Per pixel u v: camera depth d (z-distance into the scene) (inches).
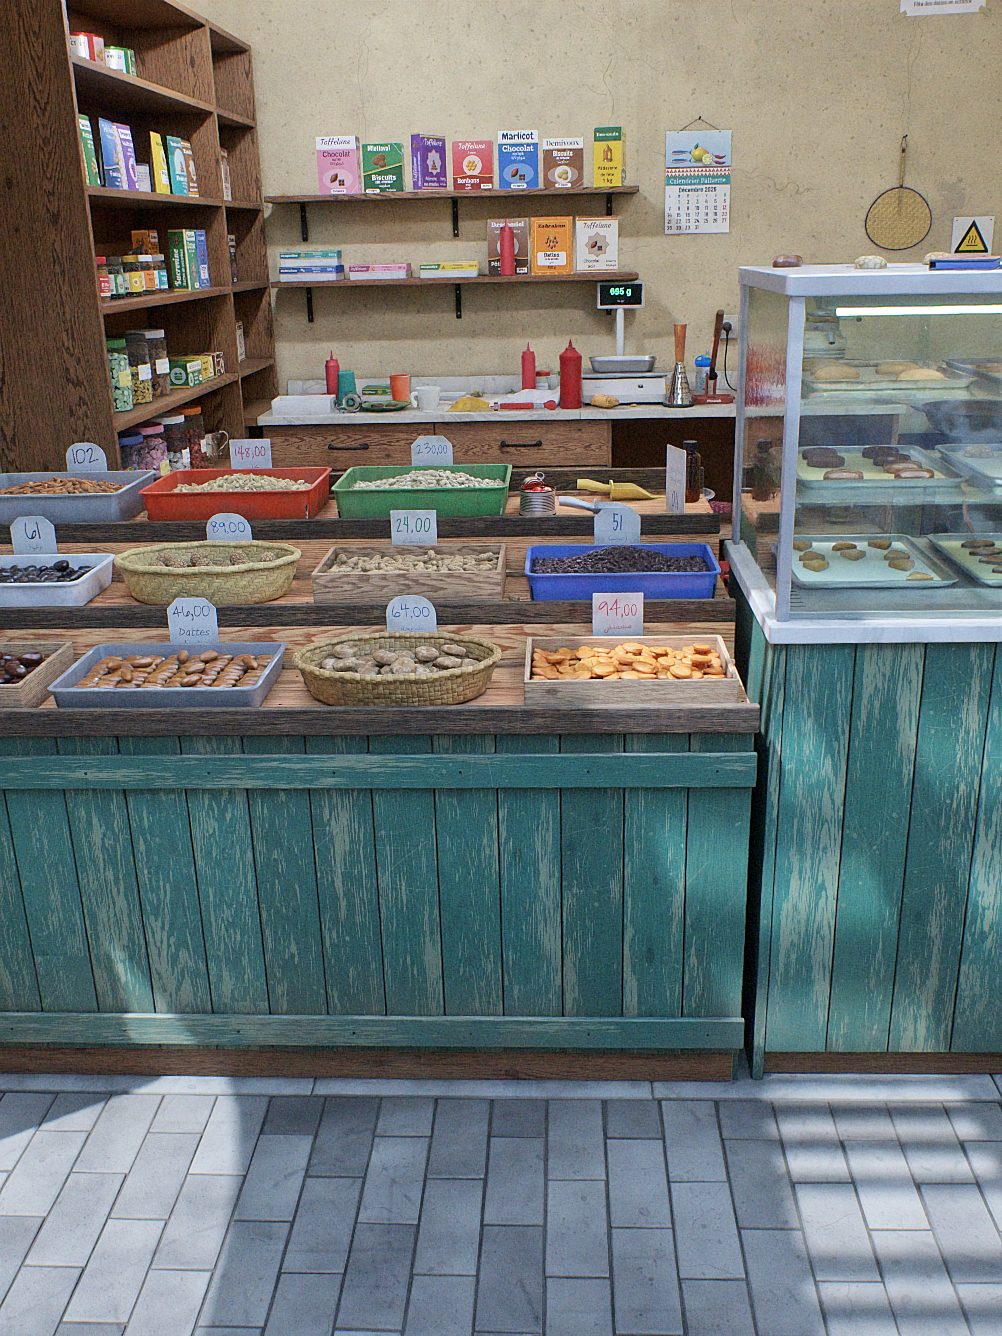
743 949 82.96
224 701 79.08
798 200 178.84
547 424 170.15
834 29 171.28
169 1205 77.17
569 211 180.81
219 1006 86.40
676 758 78.05
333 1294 70.28
